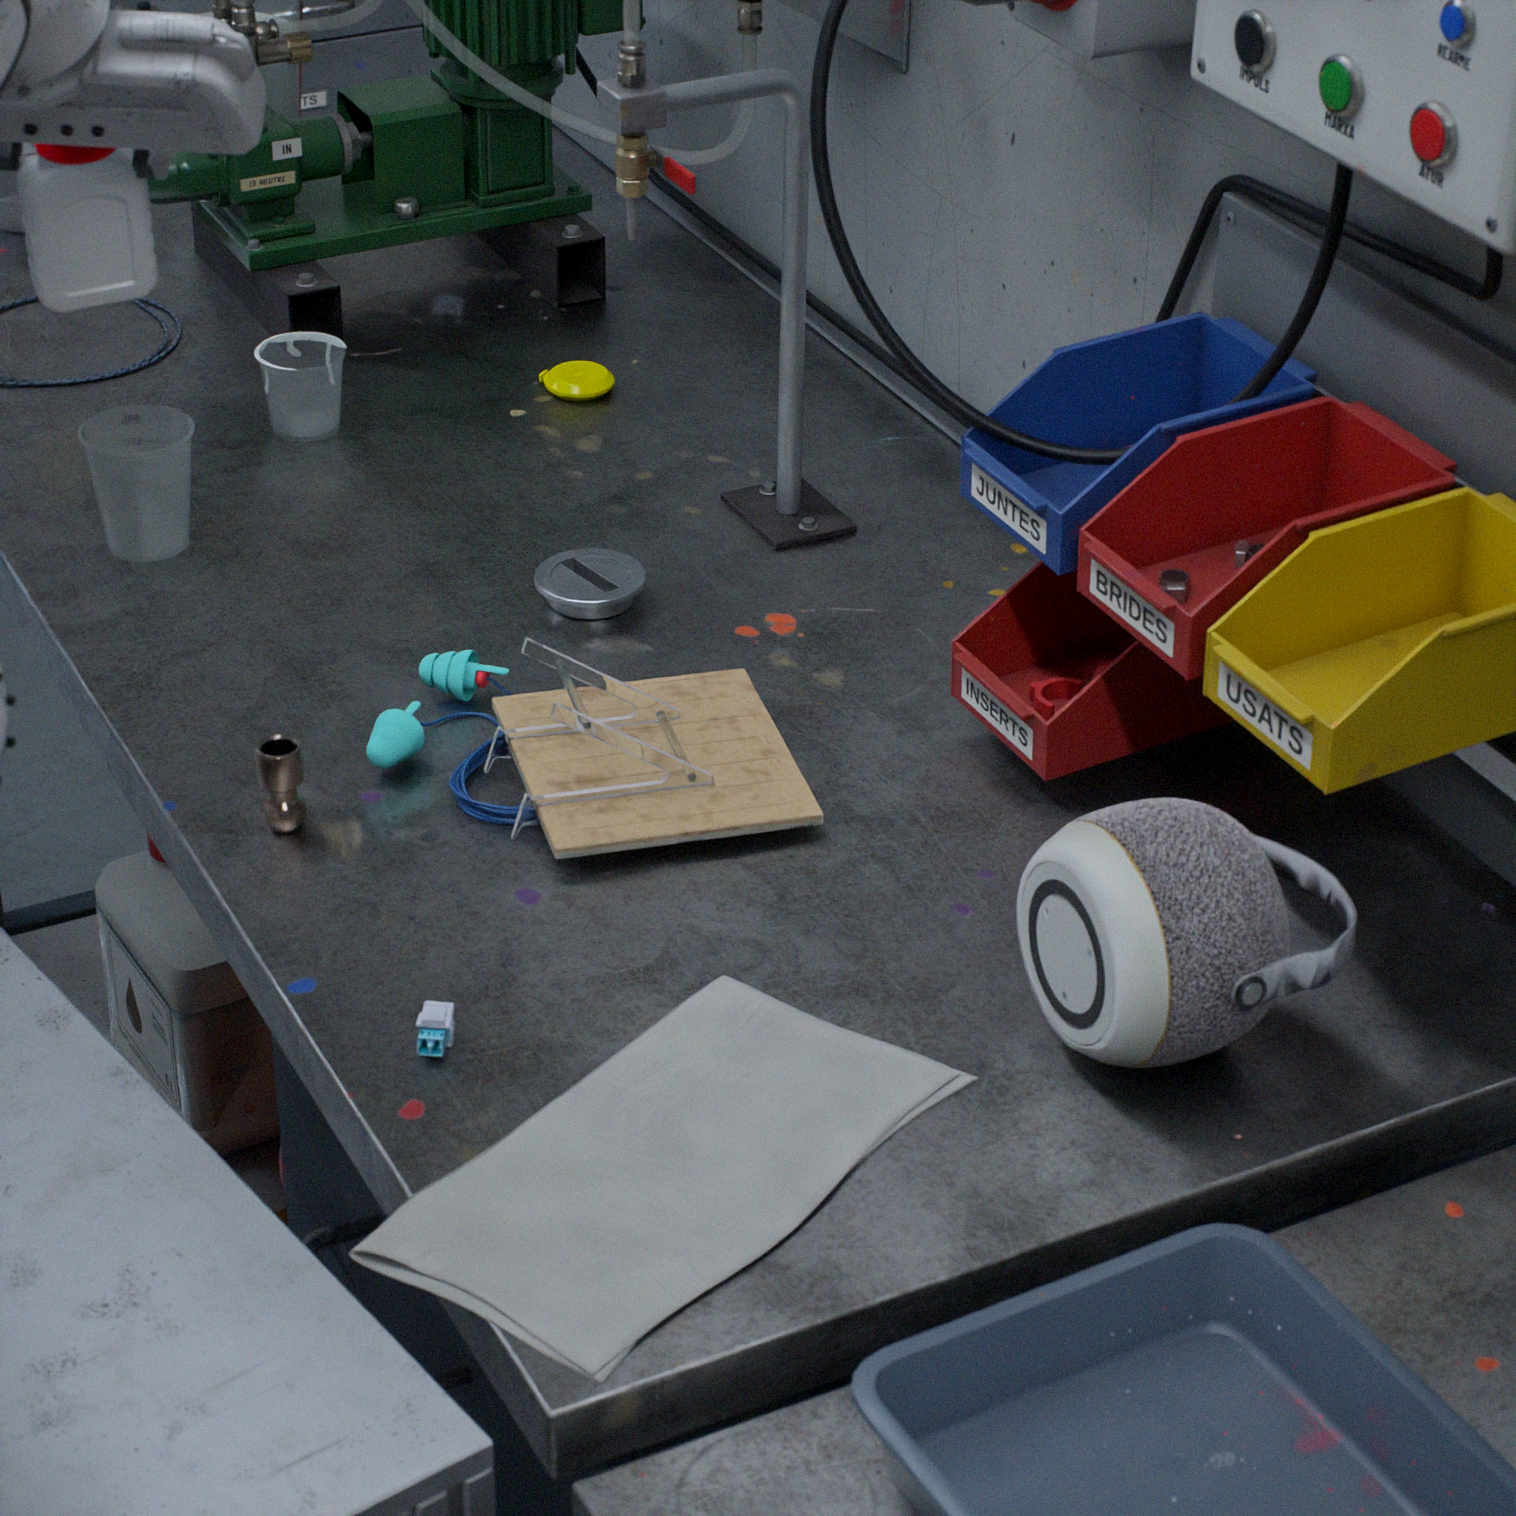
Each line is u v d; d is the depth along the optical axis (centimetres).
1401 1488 130.1
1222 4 155.8
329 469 206.3
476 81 221.3
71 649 185.5
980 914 163.4
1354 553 154.3
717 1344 135.1
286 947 159.9
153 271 156.0
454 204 228.8
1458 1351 138.3
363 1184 164.3
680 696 177.9
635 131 180.5
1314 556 153.1
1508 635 147.3
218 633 187.4
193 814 170.4
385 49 380.4
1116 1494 130.0
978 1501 129.5
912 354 169.3
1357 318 164.8
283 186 222.2
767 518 200.3
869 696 182.3
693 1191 143.5
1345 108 148.1
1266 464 165.0
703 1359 134.3
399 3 378.2
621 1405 133.0
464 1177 144.1
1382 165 147.3
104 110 143.7
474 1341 139.0
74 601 190.5
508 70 222.3
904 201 209.5
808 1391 141.5
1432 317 159.1
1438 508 155.6
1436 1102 150.4
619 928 161.8
